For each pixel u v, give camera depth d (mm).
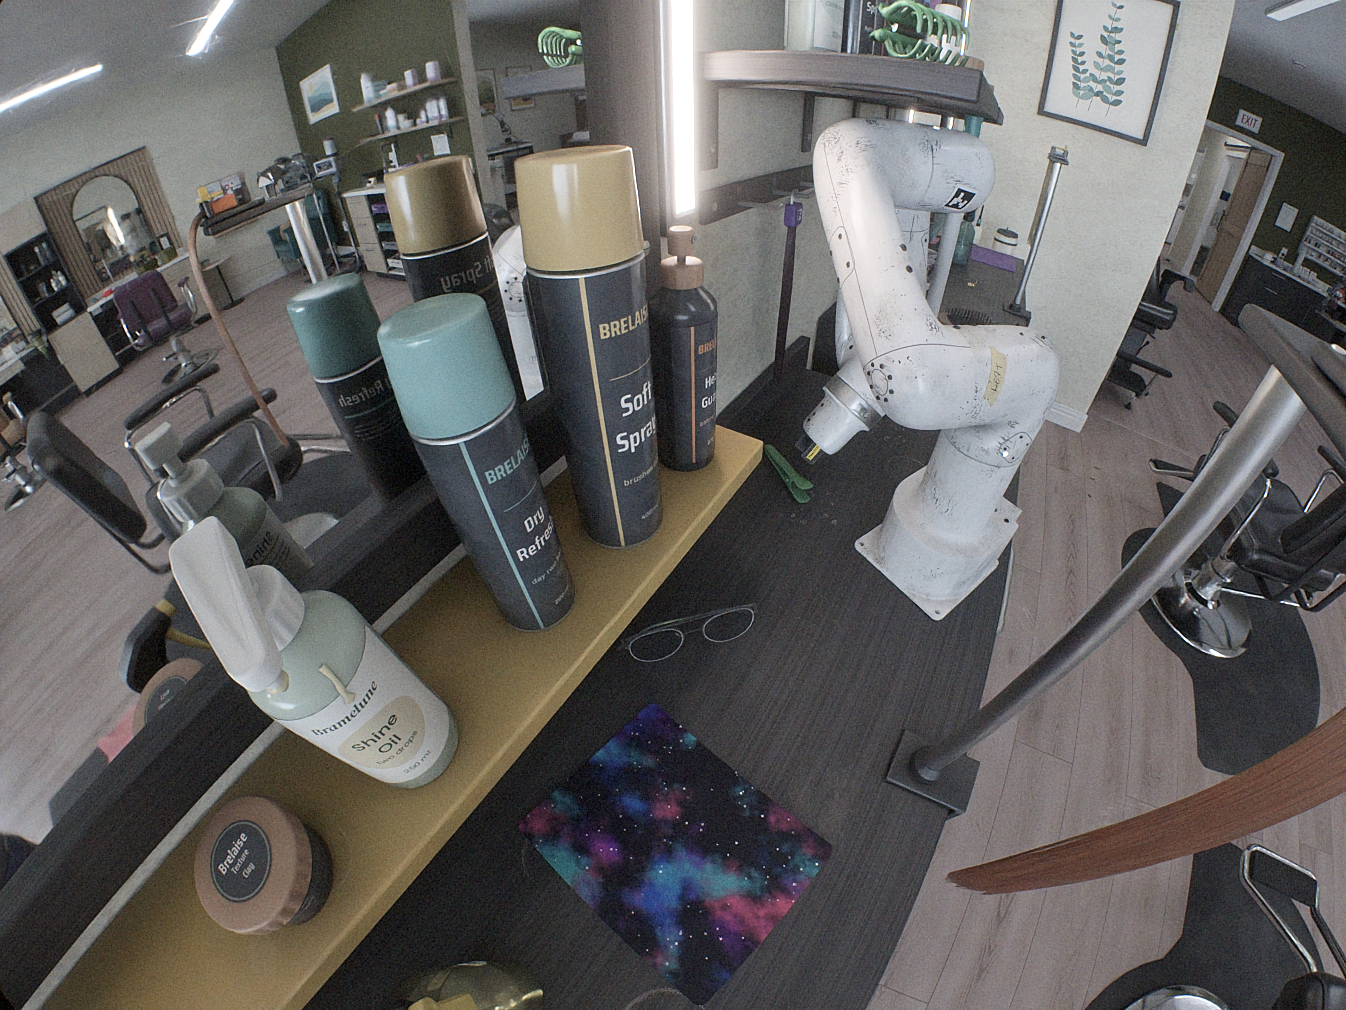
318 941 148
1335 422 57
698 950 270
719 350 558
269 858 144
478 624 288
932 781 340
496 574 242
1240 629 1197
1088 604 1397
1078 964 668
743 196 447
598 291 206
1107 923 718
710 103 344
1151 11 879
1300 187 2673
